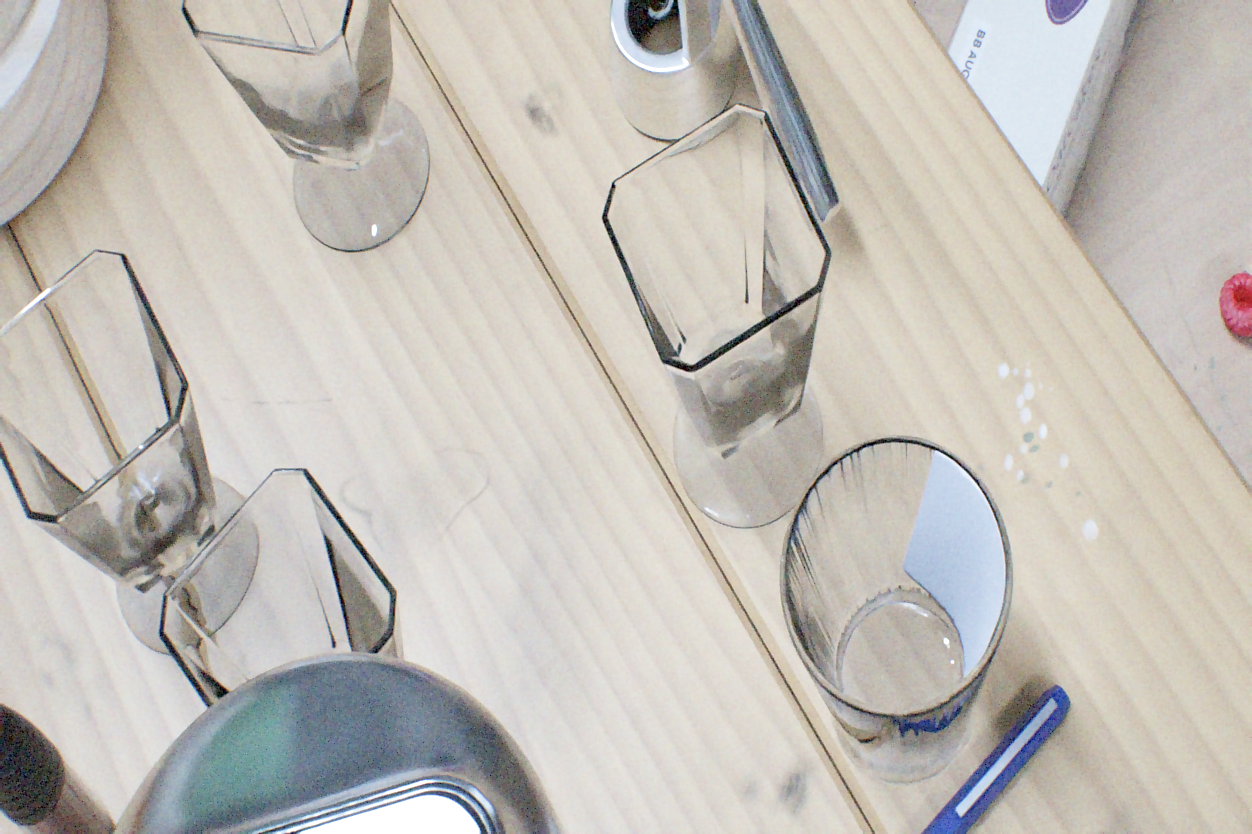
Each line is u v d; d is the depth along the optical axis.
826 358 0.702
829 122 0.731
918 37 0.737
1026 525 0.675
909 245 0.712
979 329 0.699
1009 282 0.703
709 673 0.673
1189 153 1.035
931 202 0.716
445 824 0.447
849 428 0.693
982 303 0.702
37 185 0.756
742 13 0.657
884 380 0.697
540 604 0.687
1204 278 1.013
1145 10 1.064
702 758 0.664
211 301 0.739
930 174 0.719
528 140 0.744
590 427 0.705
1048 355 0.693
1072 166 1.003
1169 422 0.680
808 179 0.684
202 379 0.730
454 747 0.469
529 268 0.727
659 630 0.679
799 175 0.684
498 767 0.468
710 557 0.687
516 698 0.678
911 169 0.721
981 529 0.608
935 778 0.653
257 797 0.467
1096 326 0.694
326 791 0.463
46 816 0.640
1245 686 0.649
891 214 0.716
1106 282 0.700
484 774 0.463
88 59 0.760
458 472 0.706
